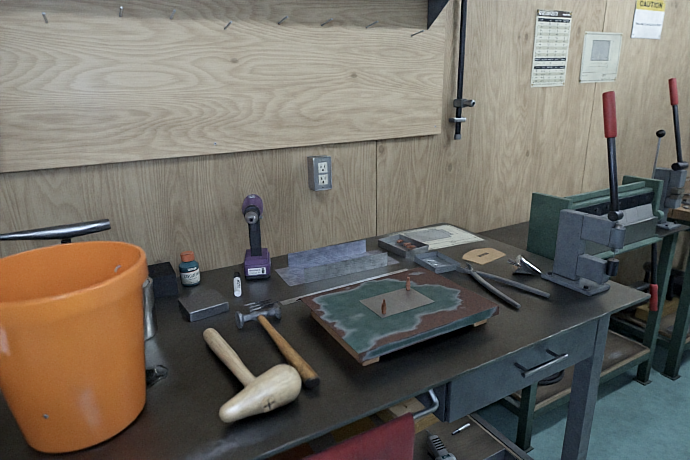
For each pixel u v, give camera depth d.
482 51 1.725
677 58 2.369
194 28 1.205
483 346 0.959
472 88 1.746
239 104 1.311
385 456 0.826
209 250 1.396
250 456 0.686
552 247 1.574
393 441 0.824
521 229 1.982
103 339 0.668
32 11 1.034
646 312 2.369
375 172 1.624
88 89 1.123
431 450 1.569
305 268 1.282
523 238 1.866
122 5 1.114
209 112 1.276
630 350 2.121
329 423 0.750
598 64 2.067
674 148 2.576
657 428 1.909
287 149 1.439
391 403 0.798
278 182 1.452
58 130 1.114
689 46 2.396
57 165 1.131
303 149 1.466
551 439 1.865
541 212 1.590
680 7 2.271
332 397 0.813
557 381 1.901
